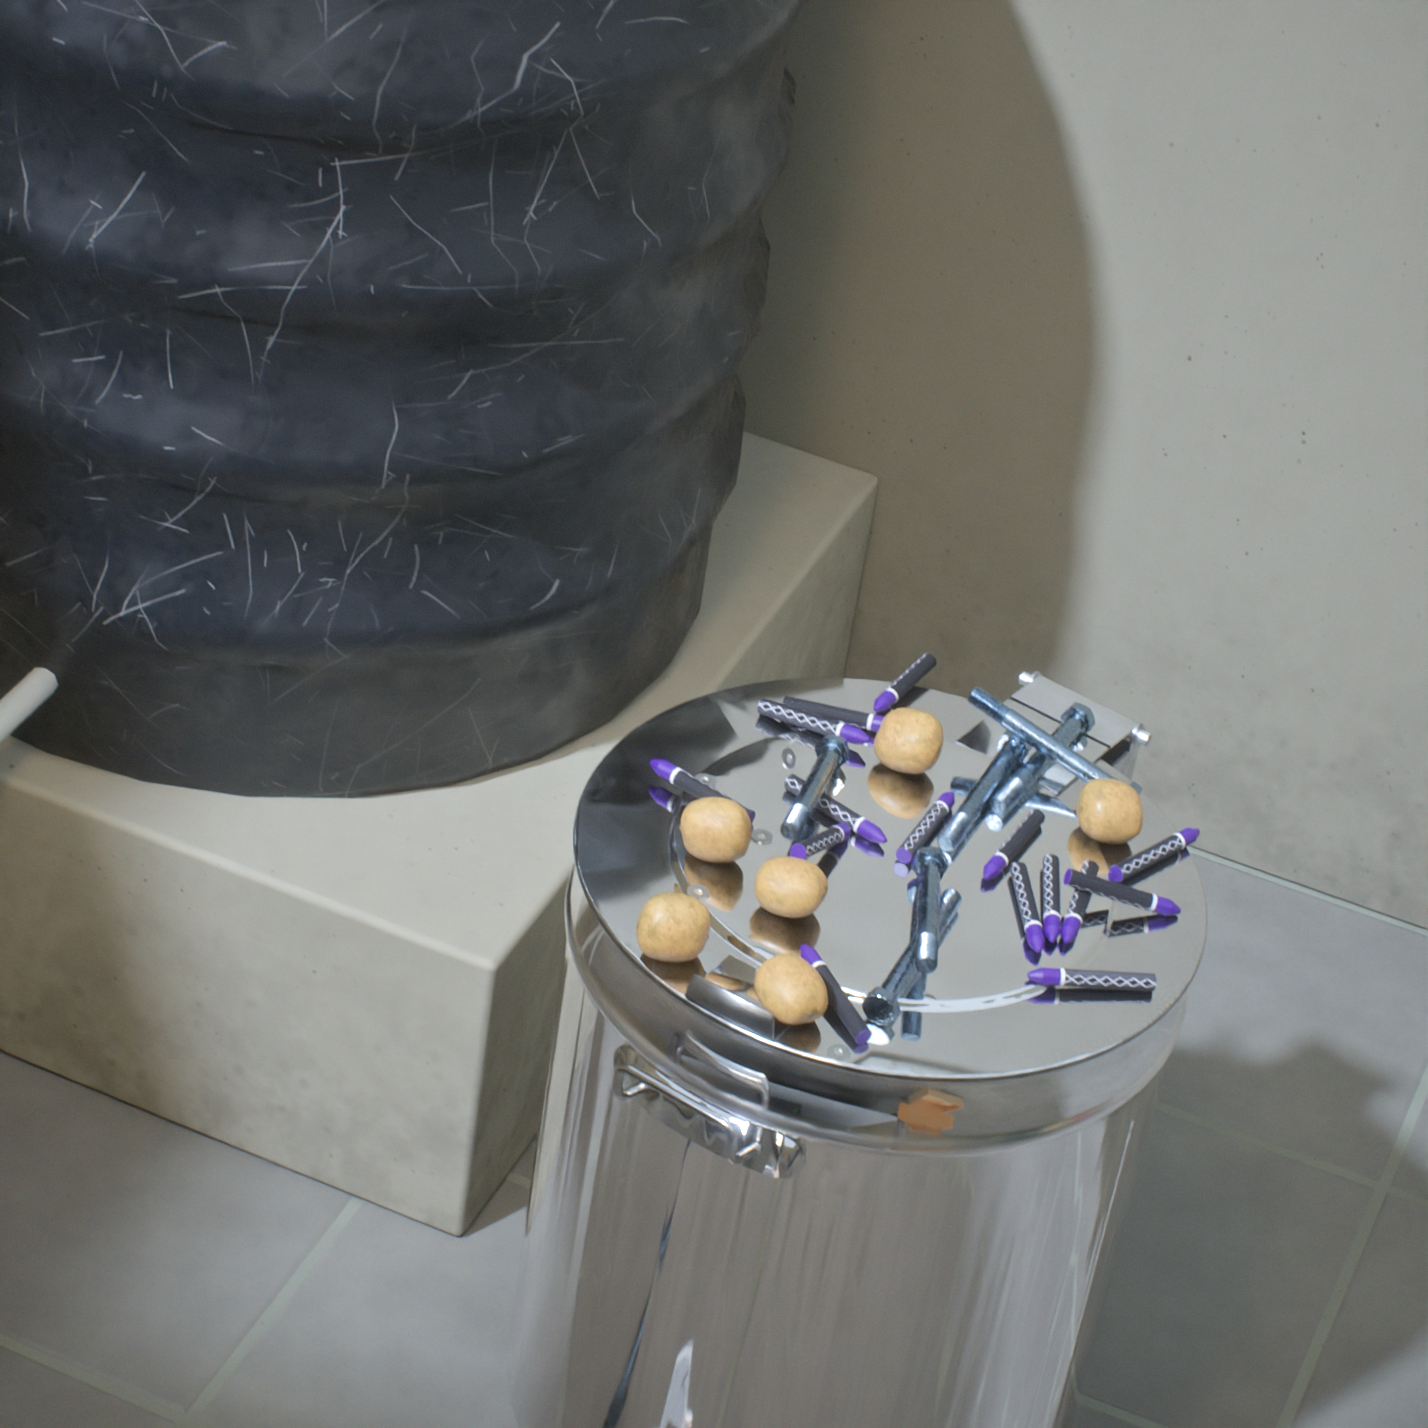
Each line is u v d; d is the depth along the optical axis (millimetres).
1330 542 3635
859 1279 2642
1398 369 3522
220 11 2827
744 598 3580
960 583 3823
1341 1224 3411
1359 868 3793
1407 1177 3477
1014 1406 2777
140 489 3060
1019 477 3739
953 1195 2607
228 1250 3199
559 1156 2776
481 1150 3214
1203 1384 3217
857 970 2611
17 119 2933
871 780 2797
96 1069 3323
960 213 3629
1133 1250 3348
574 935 2707
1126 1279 3315
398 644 3138
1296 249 3507
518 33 2877
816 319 3746
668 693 3435
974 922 2672
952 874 2714
